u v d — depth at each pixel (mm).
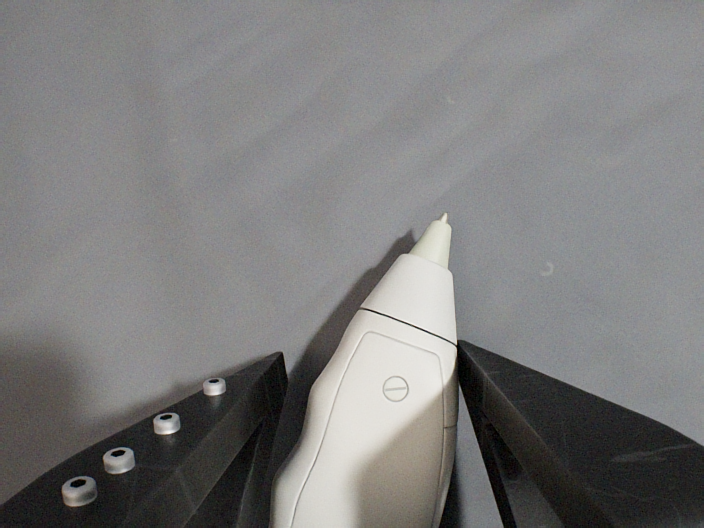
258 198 143
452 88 148
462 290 139
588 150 145
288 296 139
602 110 146
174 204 144
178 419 86
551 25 151
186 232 143
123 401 135
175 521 72
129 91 149
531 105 147
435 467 107
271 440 117
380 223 142
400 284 117
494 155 145
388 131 146
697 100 147
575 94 147
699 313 137
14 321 140
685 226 141
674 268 139
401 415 108
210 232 142
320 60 150
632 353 135
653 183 143
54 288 141
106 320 139
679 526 52
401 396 109
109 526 59
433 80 148
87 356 138
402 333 112
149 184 145
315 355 137
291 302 139
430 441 107
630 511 54
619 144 145
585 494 60
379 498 106
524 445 82
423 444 107
